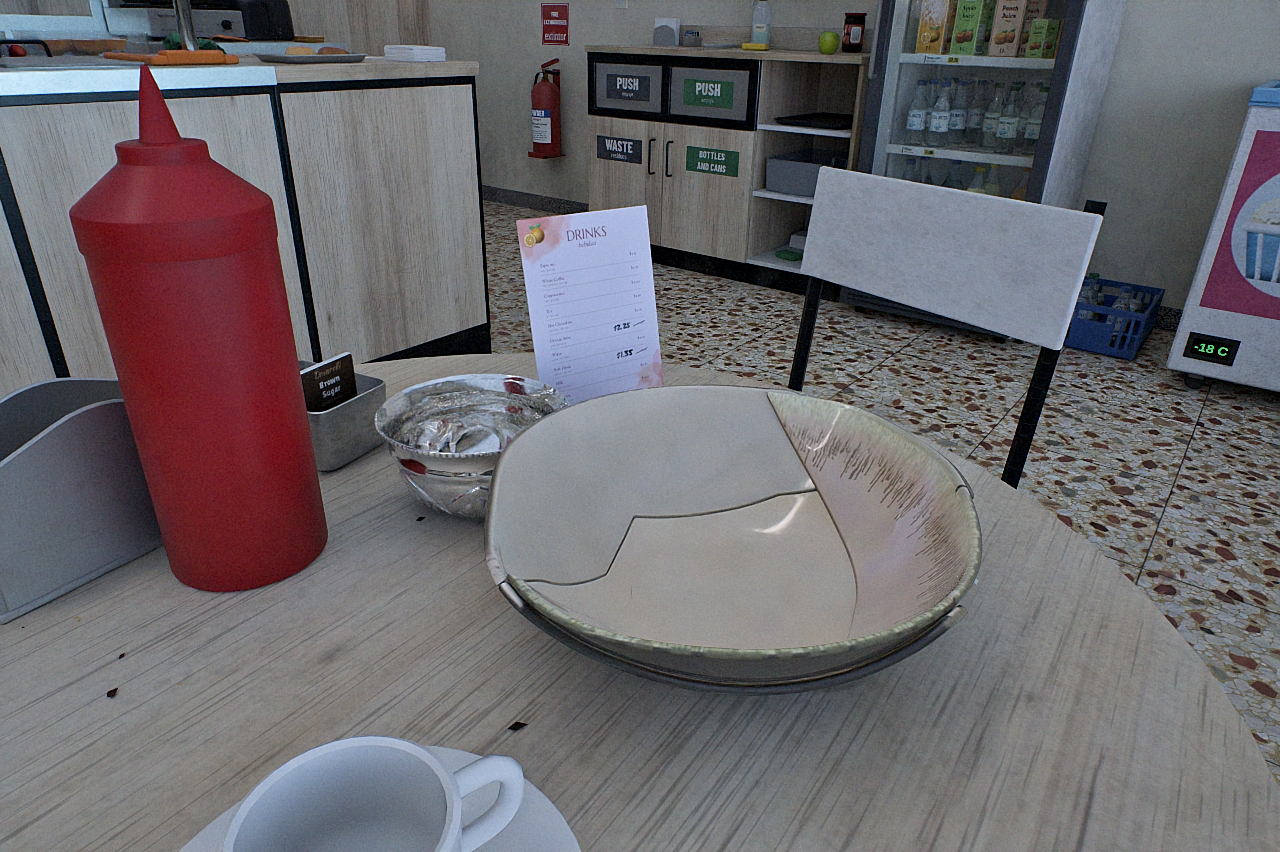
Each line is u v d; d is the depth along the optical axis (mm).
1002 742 335
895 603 372
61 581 405
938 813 304
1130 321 2930
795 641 380
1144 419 2398
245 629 387
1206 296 2447
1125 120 2985
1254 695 1396
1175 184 2958
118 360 364
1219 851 292
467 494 447
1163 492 2014
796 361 1240
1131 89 2943
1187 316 2494
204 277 347
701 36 3775
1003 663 377
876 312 3260
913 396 2514
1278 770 1254
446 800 234
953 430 2305
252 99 1886
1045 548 462
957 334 3041
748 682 320
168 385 361
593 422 467
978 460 2145
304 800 249
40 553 393
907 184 1039
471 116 2390
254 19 3834
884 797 309
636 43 4120
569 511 435
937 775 319
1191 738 339
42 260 1650
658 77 3457
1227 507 1956
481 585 421
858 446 459
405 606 405
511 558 353
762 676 300
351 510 483
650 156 3566
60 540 400
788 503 467
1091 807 307
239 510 394
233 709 342
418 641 382
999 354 2860
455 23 4818
